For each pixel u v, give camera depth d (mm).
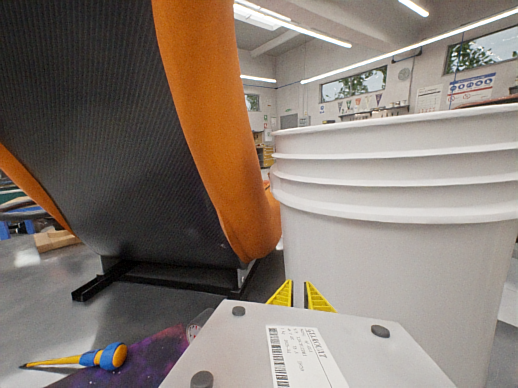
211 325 94
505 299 1648
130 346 445
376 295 269
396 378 71
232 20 310
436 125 212
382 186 230
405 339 91
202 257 509
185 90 287
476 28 5676
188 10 248
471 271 250
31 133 413
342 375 70
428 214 226
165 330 473
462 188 225
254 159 427
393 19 5495
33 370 425
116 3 259
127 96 322
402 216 229
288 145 304
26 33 306
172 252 525
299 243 324
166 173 392
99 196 475
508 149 211
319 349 80
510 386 360
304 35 8146
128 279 655
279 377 67
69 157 427
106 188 455
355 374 71
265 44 8503
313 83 8808
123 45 283
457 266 246
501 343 423
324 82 8499
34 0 280
